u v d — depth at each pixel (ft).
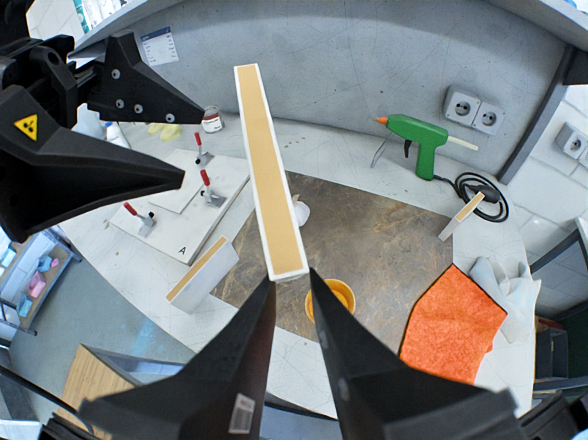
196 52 1.919
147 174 0.250
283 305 1.111
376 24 1.217
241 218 1.476
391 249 1.275
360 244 1.310
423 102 1.548
